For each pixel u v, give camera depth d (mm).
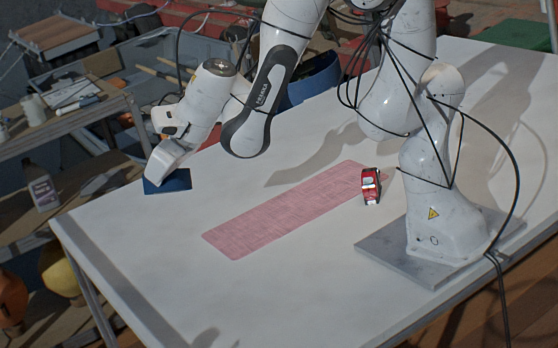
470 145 2173
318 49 3389
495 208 1827
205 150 2630
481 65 2714
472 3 6082
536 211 1761
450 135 2267
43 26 10259
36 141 2780
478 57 2793
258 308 1692
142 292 1865
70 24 9877
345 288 1685
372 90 1618
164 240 2098
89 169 3348
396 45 1548
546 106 2268
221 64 1620
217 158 2542
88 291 2441
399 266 1681
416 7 1503
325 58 3750
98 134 6967
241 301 1734
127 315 1779
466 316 2626
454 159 2121
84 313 3130
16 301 2958
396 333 1526
